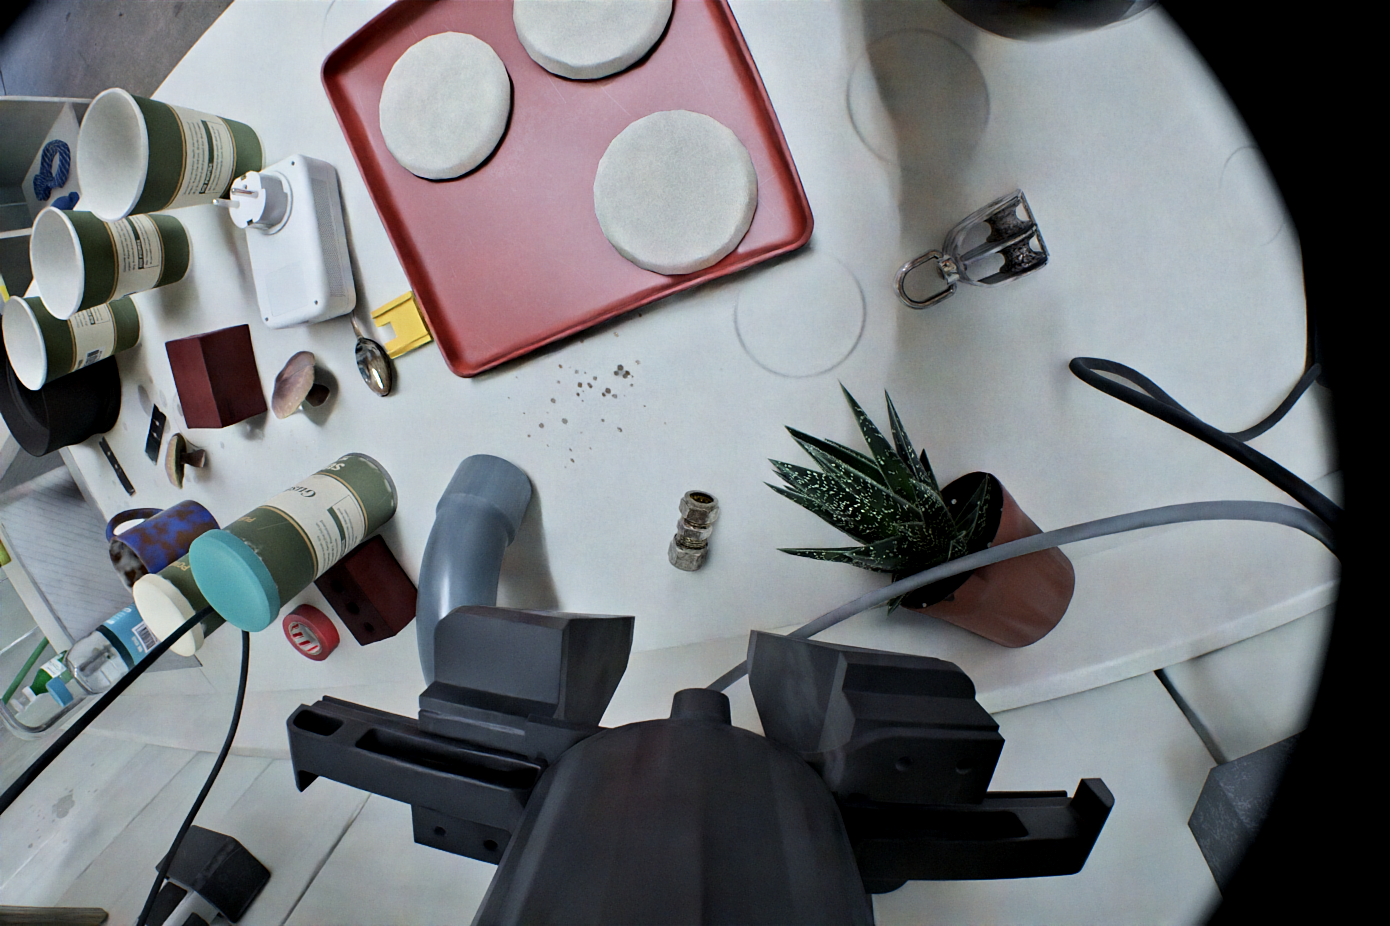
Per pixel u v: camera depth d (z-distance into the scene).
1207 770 0.157
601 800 0.064
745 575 0.368
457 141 0.276
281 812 0.414
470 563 0.311
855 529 0.272
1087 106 0.193
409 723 0.111
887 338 0.280
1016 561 0.228
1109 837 0.164
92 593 0.879
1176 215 0.198
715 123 0.245
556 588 0.416
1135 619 0.231
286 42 0.284
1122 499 0.271
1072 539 0.186
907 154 0.236
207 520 0.491
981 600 0.236
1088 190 0.212
